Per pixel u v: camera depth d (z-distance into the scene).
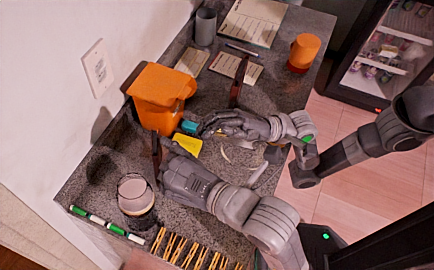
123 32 0.713
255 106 0.958
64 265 0.924
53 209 0.739
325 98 2.186
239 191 0.457
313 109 2.133
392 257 0.930
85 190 0.808
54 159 0.663
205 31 1.039
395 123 0.710
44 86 0.546
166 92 0.762
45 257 0.797
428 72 1.675
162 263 0.758
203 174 0.492
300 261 0.521
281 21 1.167
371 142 0.761
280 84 1.006
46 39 0.507
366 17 1.680
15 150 0.543
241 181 0.827
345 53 1.887
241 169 0.846
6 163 0.535
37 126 0.571
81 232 0.942
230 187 0.465
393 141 0.718
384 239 0.978
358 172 1.890
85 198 0.796
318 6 2.119
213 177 0.490
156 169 0.729
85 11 0.566
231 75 1.014
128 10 0.695
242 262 0.722
